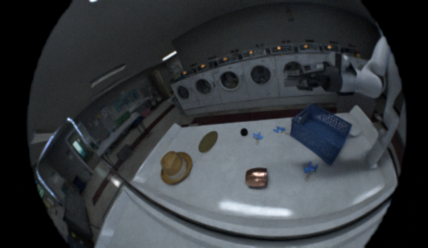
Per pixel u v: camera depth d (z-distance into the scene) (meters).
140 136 3.700
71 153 1.999
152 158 0.851
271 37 2.104
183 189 0.594
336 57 0.148
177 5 1.035
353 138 0.365
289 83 0.275
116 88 4.308
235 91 2.514
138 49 2.083
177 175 0.657
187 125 3.031
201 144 0.757
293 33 1.792
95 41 0.619
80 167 2.325
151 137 3.266
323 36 1.411
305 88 0.270
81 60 0.648
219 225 0.326
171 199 0.522
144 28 1.269
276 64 1.809
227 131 0.895
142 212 0.500
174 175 0.648
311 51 1.595
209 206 0.472
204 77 2.497
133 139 3.760
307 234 0.186
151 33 1.637
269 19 1.798
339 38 1.136
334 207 0.217
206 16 1.928
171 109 4.752
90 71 1.155
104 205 1.415
